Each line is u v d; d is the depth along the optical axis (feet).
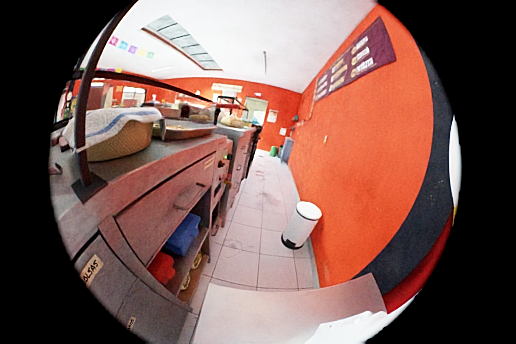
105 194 0.203
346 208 2.537
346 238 2.099
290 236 3.640
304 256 3.290
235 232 3.859
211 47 6.261
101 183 0.187
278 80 11.600
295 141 12.053
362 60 1.969
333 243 2.482
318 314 0.331
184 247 1.301
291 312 0.380
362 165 2.320
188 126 1.492
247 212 5.010
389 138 1.478
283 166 12.756
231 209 4.948
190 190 1.073
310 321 0.290
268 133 15.860
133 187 0.346
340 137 3.659
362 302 0.289
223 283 2.107
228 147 2.561
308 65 6.696
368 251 1.304
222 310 0.361
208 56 8.963
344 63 3.208
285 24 3.185
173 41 5.246
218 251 2.994
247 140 4.694
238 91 14.414
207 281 2.038
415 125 0.752
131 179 0.332
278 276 2.547
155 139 0.783
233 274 2.420
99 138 0.181
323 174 4.469
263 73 10.587
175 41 5.347
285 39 4.485
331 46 3.657
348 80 3.066
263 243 3.651
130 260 0.320
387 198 1.344
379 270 0.670
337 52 3.729
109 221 0.247
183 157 0.715
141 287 0.313
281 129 15.548
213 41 5.426
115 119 0.248
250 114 27.886
